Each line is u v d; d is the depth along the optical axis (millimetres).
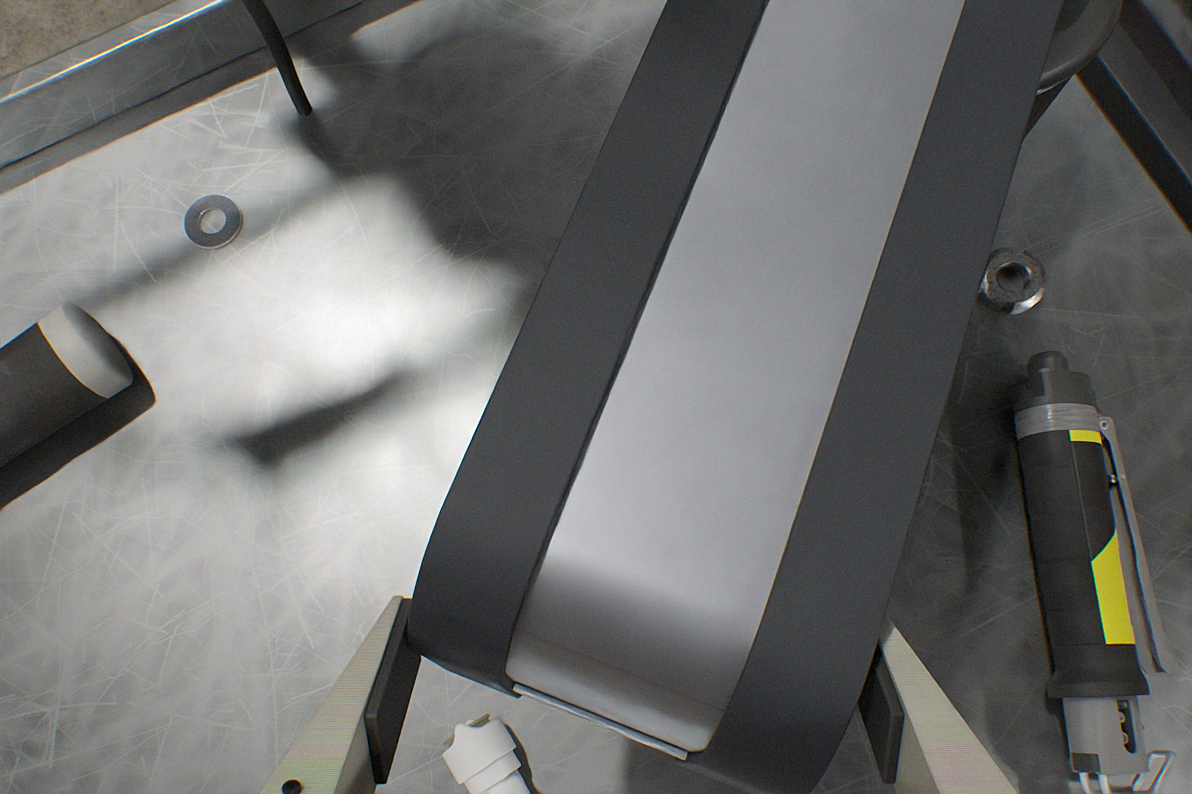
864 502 162
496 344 405
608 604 160
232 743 371
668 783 362
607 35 437
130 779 369
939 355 170
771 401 170
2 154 424
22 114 410
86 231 423
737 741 159
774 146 186
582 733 367
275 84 437
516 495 162
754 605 159
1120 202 409
